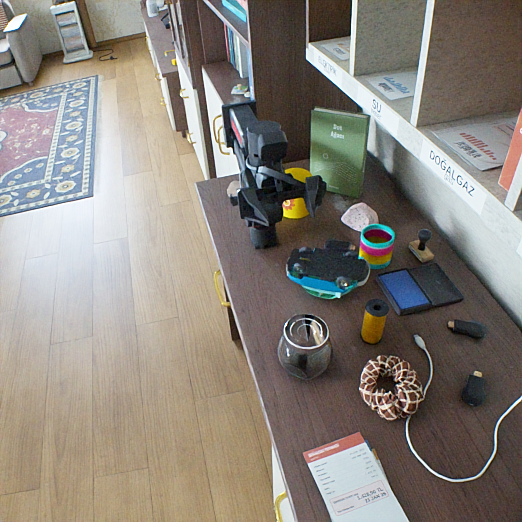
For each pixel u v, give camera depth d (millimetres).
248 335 897
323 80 1230
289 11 1094
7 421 1705
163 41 3318
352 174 1123
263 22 1104
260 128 816
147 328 1947
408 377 739
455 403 720
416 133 645
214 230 1155
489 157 559
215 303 1992
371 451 684
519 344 776
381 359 769
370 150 1321
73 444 1596
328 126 1077
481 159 559
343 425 729
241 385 1672
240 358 1761
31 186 3008
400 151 1148
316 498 652
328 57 897
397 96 726
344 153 1099
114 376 1789
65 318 2065
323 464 681
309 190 760
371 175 1227
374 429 714
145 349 1865
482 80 608
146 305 2047
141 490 1439
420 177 1081
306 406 765
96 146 3294
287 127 1314
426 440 685
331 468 674
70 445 1595
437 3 527
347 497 639
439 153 599
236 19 1363
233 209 1207
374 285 939
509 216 488
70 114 3820
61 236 2538
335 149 1107
